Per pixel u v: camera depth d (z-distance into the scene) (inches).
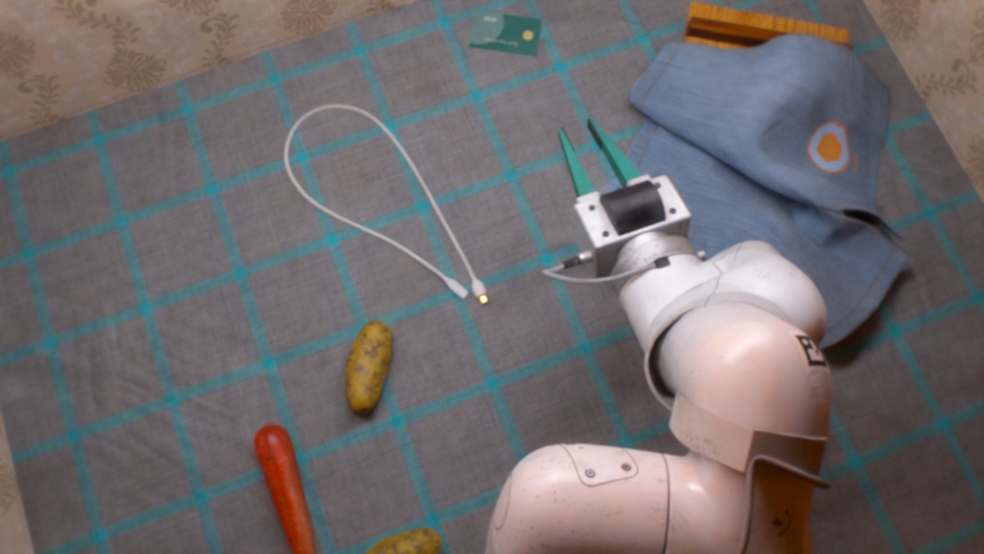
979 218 39.09
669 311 22.94
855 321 35.38
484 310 37.70
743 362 17.50
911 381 36.88
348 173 39.55
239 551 34.71
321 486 35.48
